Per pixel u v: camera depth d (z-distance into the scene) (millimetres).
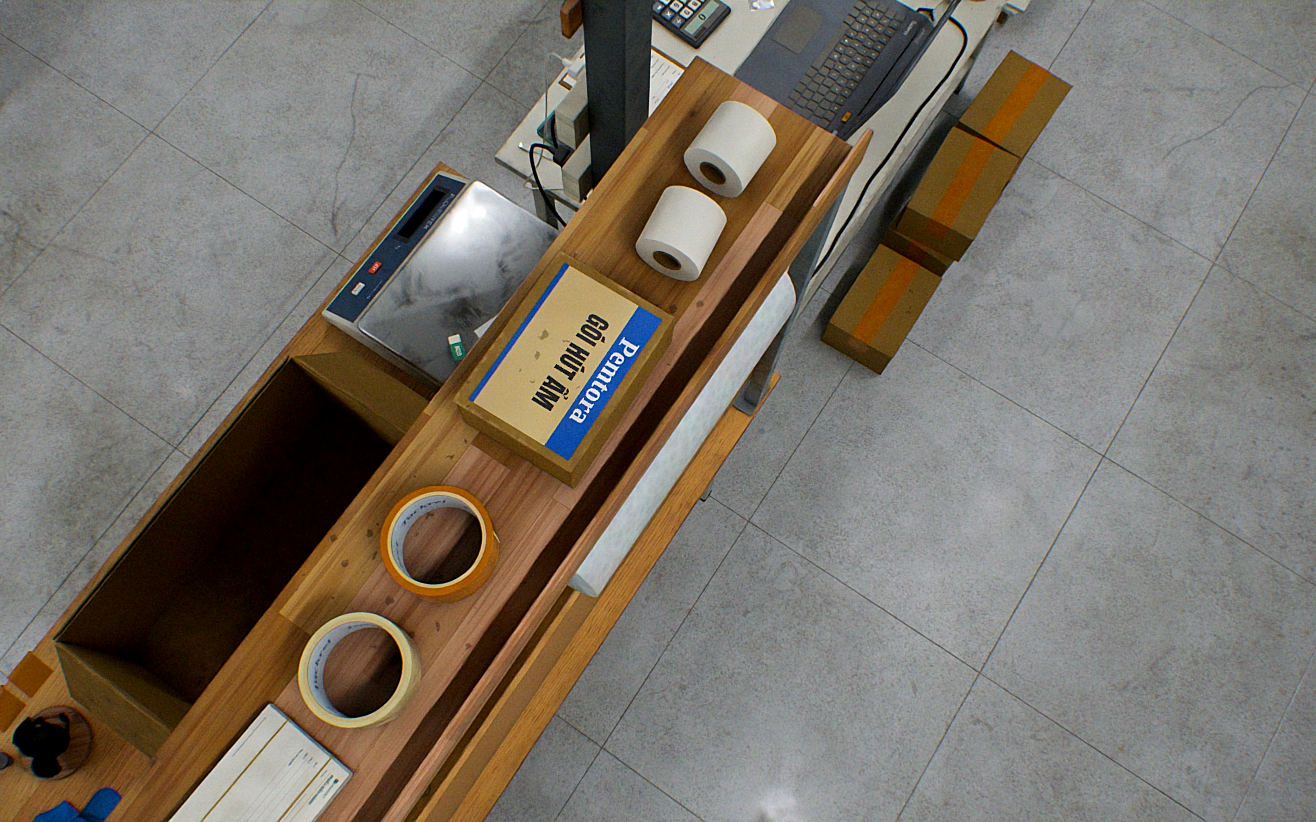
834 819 2349
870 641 2458
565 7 1234
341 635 932
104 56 2871
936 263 2620
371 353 1792
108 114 2821
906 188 2789
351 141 2808
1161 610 2487
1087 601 2491
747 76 1992
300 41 2891
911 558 2513
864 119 1829
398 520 927
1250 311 2702
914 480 2567
